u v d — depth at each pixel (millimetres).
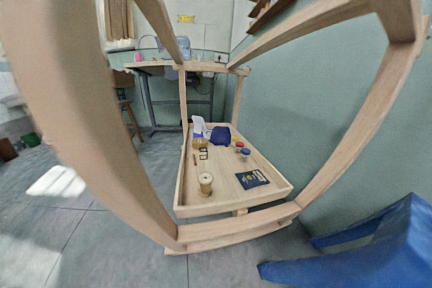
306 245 306
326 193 298
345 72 198
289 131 465
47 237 183
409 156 91
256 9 432
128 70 964
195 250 281
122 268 215
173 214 415
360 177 197
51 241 181
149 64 680
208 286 218
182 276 234
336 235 220
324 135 304
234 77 1058
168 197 487
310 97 334
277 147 557
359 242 169
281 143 525
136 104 1222
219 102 1467
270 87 553
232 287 217
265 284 219
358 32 126
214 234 211
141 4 100
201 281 228
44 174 425
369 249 62
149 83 1120
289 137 468
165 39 239
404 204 70
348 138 151
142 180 100
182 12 741
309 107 347
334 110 258
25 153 564
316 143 337
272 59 488
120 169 68
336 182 266
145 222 108
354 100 195
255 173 342
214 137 522
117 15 539
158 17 143
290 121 452
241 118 996
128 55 869
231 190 293
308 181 375
